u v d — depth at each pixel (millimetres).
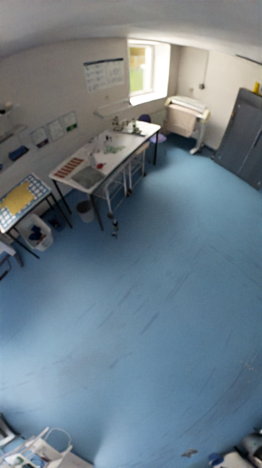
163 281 2085
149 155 3246
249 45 402
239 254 2209
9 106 967
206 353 1631
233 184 2875
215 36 504
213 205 2622
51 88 1271
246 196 2736
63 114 1671
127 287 2063
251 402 1157
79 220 2533
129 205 2635
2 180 1623
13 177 1734
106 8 212
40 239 2267
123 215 2551
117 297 2008
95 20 364
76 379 1518
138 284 2077
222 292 1976
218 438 928
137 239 2362
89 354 1681
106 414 1288
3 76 759
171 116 2969
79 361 1634
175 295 1997
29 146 1551
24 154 1475
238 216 2520
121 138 2136
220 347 1647
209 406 1260
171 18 323
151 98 2546
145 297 2000
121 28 635
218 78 1939
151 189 2785
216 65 1711
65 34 563
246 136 2184
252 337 1645
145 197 2705
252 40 282
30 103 1240
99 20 374
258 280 2007
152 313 1907
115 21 425
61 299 1994
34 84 1087
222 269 2120
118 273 2148
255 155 2315
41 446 706
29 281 2097
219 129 2903
